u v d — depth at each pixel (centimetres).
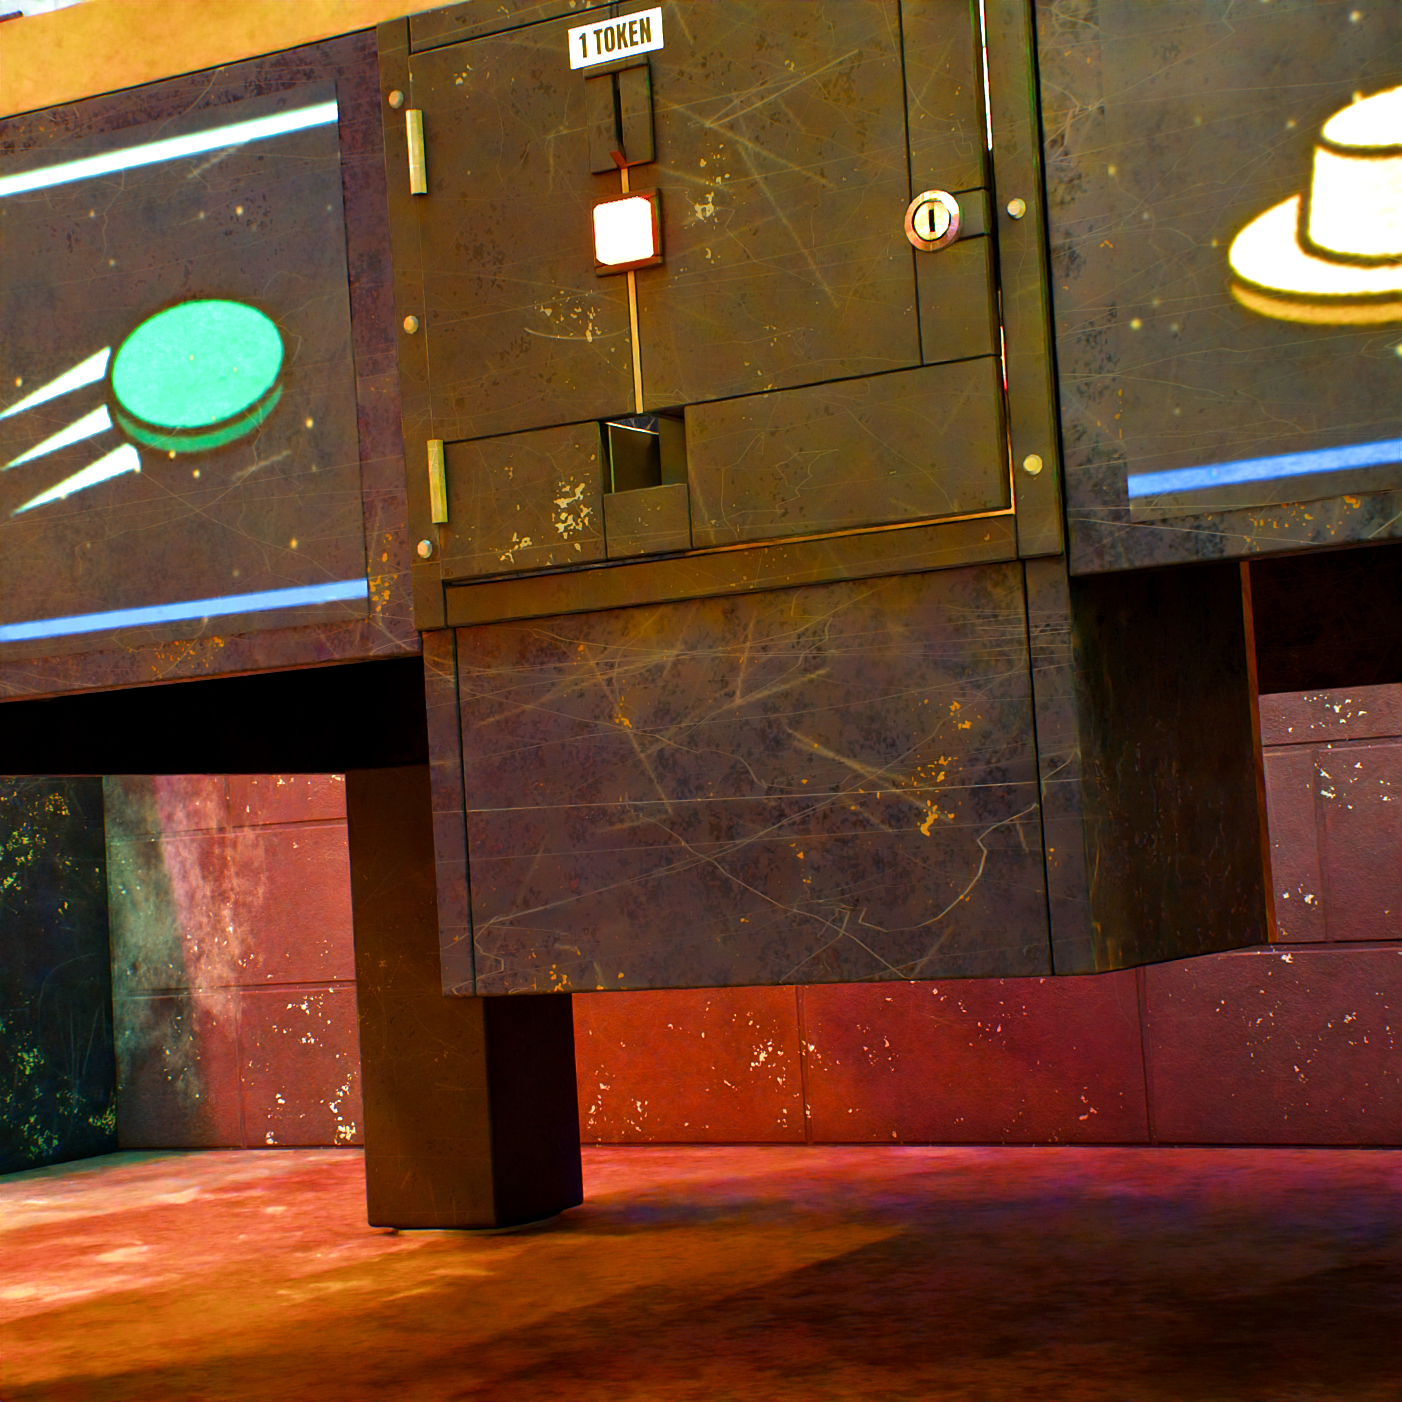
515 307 126.2
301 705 263.7
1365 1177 247.8
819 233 118.3
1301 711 272.2
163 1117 345.2
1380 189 107.2
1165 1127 278.6
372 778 249.6
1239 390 109.9
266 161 135.2
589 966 125.0
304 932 334.7
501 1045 244.3
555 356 125.1
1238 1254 207.2
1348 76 108.0
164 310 138.3
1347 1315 179.9
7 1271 243.7
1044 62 114.5
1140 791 119.0
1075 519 113.3
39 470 142.4
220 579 136.3
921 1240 223.2
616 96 123.7
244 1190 293.6
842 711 118.6
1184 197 111.2
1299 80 109.0
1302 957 271.7
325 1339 194.6
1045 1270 204.3
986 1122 288.5
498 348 126.7
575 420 124.5
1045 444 113.4
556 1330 191.3
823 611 119.2
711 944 121.7
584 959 125.1
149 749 243.9
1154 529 111.6
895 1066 293.9
